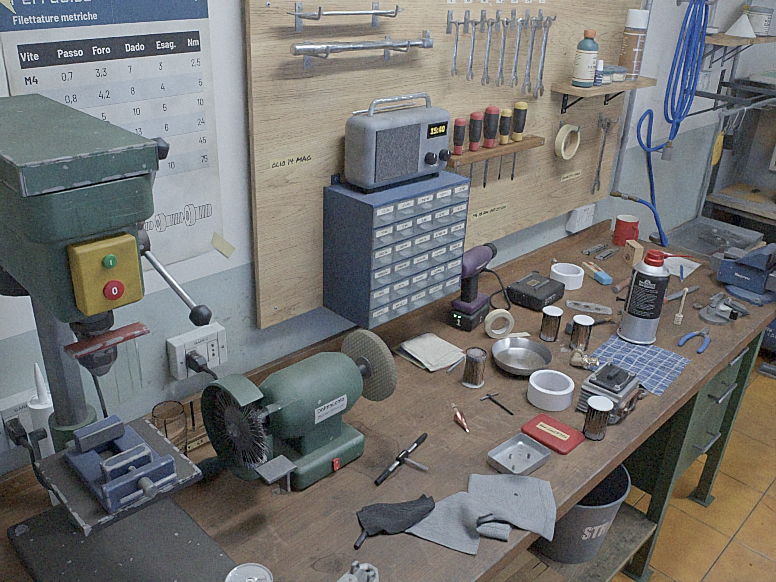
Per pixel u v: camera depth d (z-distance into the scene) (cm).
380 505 122.9
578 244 244.4
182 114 121.4
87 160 70.5
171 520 114.1
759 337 224.1
